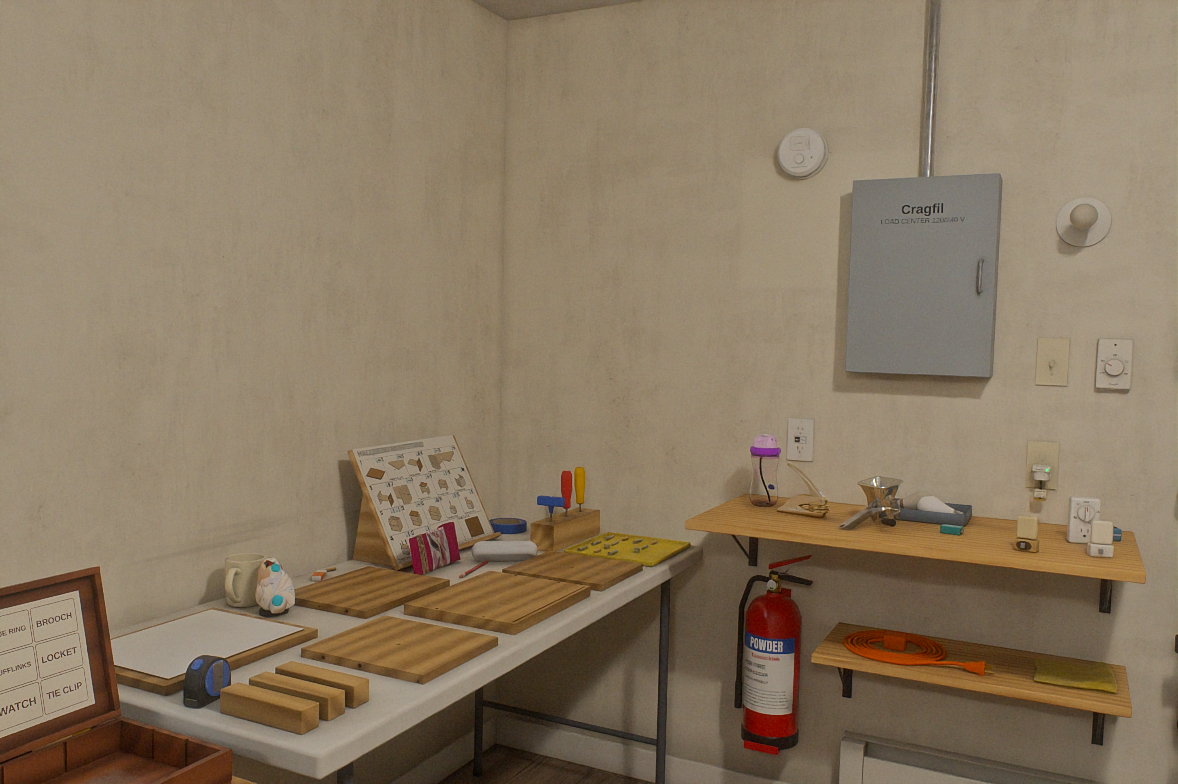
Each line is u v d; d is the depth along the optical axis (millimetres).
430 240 2658
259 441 2134
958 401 2415
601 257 2844
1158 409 2220
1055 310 2307
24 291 1642
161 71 1862
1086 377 2283
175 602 1953
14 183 1617
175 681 1506
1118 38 2222
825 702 2602
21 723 1186
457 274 2781
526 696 3032
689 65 2693
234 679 1564
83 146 1725
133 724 1271
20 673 1195
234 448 2071
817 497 2331
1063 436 2311
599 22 2812
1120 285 2243
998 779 2409
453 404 2795
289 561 2235
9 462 1633
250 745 1357
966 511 2392
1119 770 2290
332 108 2288
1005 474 2373
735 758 2726
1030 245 2325
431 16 2613
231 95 2017
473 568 2302
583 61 2841
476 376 2896
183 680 1516
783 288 2602
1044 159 2302
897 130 2451
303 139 2208
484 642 1729
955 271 2317
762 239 2622
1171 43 2175
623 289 2816
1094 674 2166
